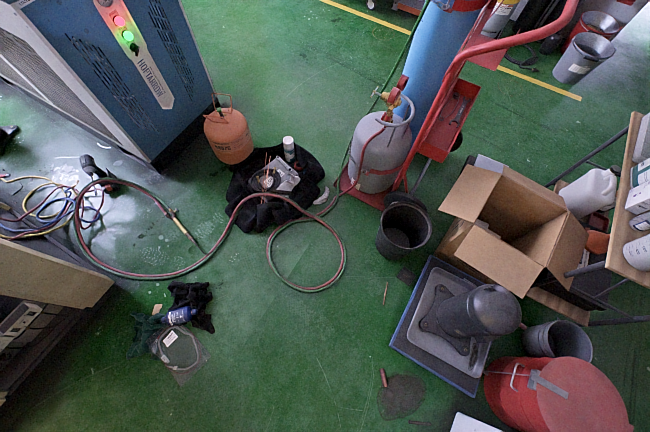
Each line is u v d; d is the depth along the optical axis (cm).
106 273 155.6
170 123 169.6
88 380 134.8
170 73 153.8
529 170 191.2
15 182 177.1
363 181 164.5
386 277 158.8
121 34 125.1
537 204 132.8
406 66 140.4
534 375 105.8
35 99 200.3
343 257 161.4
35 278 108.8
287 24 247.6
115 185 173.0
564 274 117.2
